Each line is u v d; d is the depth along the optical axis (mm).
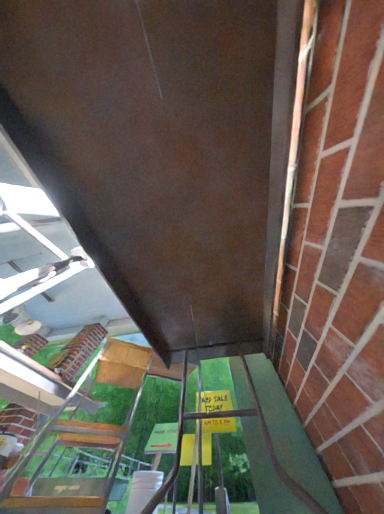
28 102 299
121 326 3093
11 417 1649
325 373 387
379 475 289
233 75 279
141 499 1005
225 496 915
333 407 382
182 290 572
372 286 230
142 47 262
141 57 268
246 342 716
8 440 1181
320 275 335
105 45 261
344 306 288
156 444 1442
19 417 1659
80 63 272
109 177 369
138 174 365
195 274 530
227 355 835
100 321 3044
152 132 323
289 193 385
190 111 305
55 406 1280
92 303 3043
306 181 320
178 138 328
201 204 402
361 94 197
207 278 540
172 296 589
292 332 524
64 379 1095
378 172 195
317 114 264
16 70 276
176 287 564
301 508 432
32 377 914
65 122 315
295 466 499
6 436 1190
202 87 287
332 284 307
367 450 303
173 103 299
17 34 255
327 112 248
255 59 268
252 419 630
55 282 827
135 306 598
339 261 280
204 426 1213
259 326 691
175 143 333
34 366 914
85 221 426
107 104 300
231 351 812
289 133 277
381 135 185
